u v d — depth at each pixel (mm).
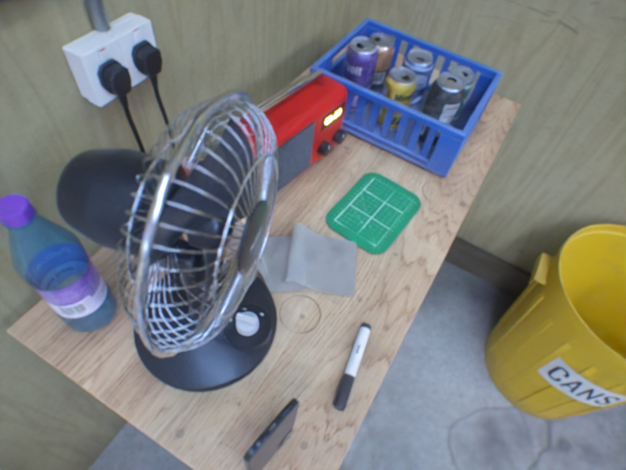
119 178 387
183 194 328
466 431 1313
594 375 1023
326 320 671
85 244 723
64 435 957
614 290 1306
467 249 1570
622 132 1043
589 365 1012
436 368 1419
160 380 581
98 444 1127
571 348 1029
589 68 985
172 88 727
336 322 671
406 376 1392
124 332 625
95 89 550
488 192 1371
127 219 384
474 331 1514
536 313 1135
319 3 1034
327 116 763
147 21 571
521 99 1114
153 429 555
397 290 717
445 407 1348
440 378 1401
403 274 737
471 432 1313
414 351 1445
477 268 1612
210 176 351
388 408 1327
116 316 637
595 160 1124
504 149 1237
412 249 770
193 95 785
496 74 917
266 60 947
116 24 560
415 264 752
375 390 616
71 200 392
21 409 783
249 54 878
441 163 853
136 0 583
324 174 854
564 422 1362
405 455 1254
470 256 1587
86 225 396
